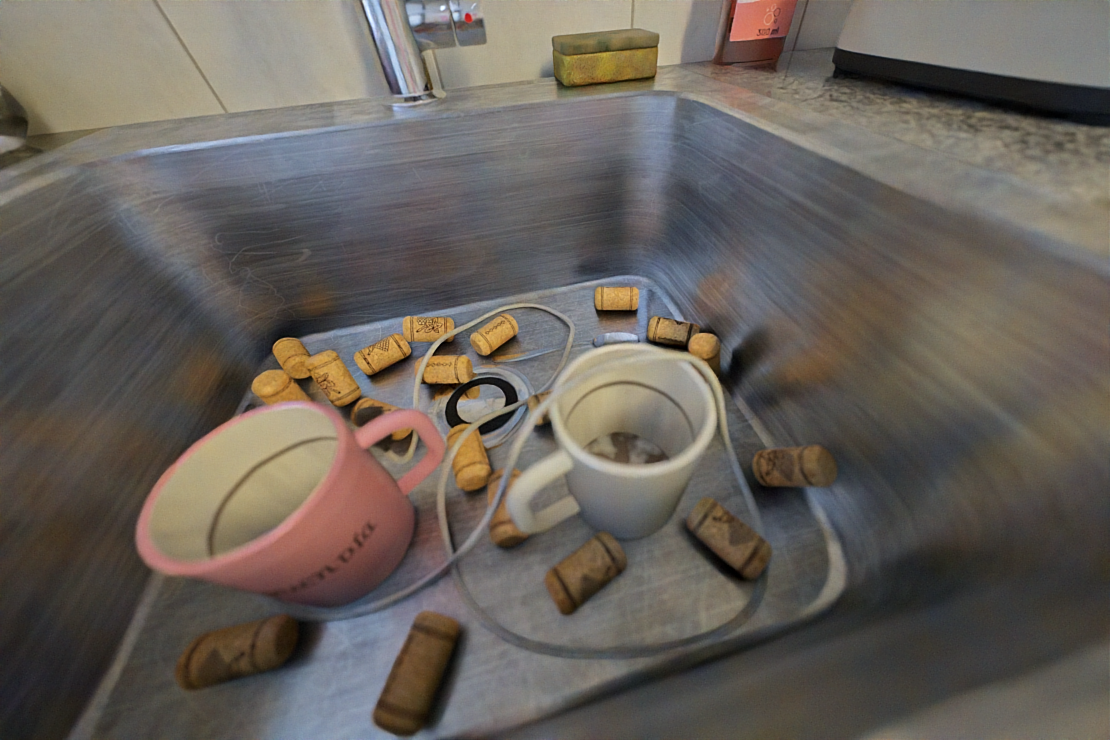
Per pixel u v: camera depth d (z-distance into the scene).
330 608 0.201
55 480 0.190
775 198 0.222
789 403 0.240
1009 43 0.207
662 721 0.093
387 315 0.376
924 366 0.158
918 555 0.161
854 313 0.185
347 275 0.340
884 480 0.185
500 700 0.176
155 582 0.218
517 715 0.171
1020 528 0.125
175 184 0.266
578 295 0.398
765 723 0.066
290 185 0.284
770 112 0.235
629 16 0.356
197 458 0.173
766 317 0.247
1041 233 0.120
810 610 0.193
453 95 0.325
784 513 0.229
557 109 0.294
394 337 0.329
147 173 0.256
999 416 0.136
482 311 0.387
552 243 0.369
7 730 0.156
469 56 0.348
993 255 0.130
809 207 0.200
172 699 0.182
